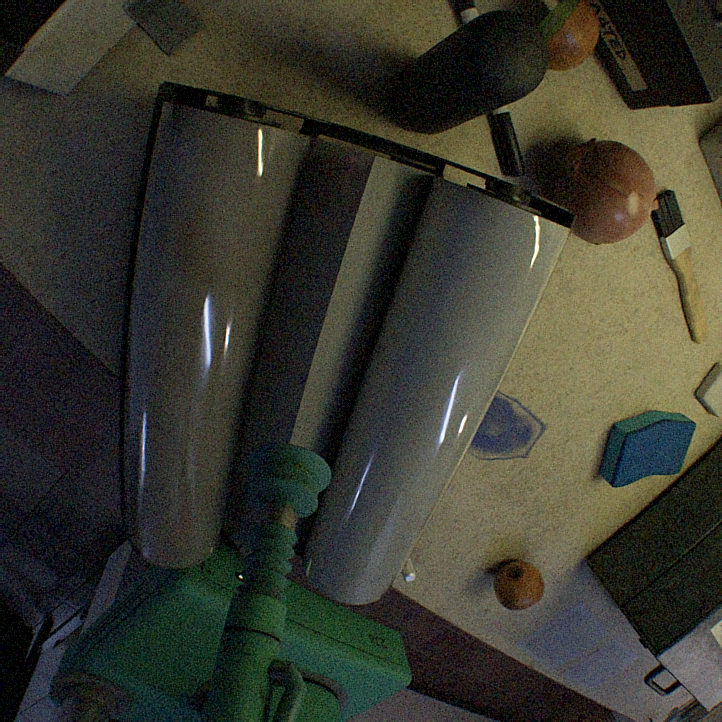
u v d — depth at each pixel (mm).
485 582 474
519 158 299
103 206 269
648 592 404
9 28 161
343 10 252
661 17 213
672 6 202
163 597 334
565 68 260
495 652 2083
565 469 430
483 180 312
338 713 397
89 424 1240
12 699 1125
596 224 275
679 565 401
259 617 117
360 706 443
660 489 479
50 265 275
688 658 376
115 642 346
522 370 376
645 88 274
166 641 351
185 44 242
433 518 419
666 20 212
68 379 1178
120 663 355
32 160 247
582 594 528
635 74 271
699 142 327
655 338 393
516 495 429
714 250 371
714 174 336
